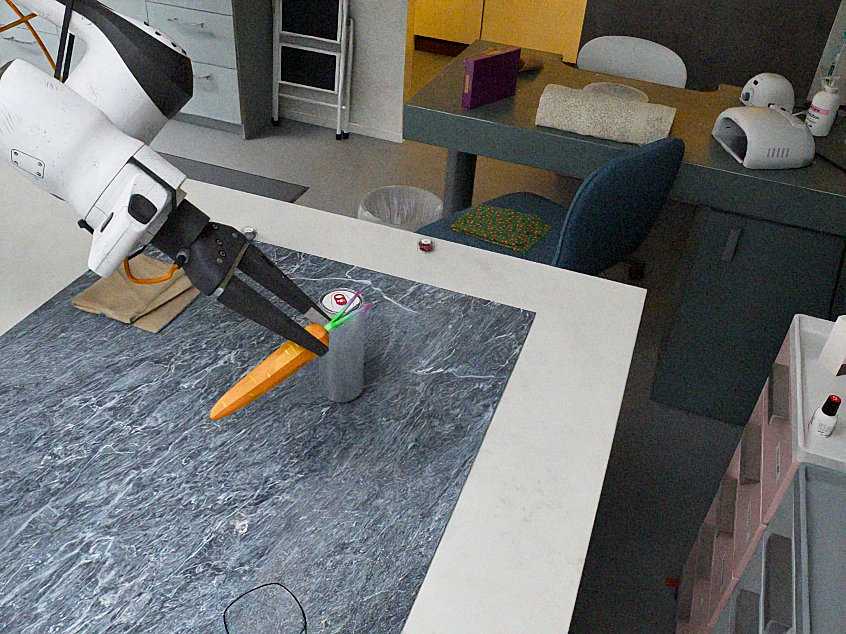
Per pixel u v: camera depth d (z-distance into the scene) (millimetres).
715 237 2018
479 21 4656
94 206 662
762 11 2939
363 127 3826
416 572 795
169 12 3457
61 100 644
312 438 937
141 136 745
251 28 3519
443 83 2240
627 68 2577
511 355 1089
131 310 1101
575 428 984
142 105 725
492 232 2092
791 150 1883
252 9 3485
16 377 989
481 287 1226
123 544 799
